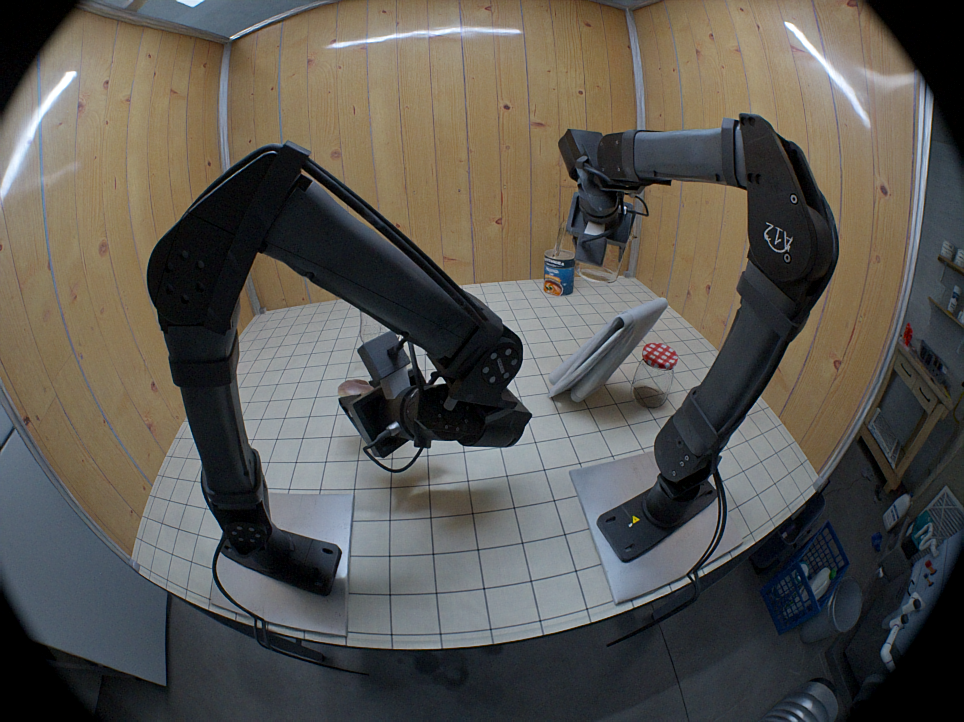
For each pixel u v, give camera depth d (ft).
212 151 2.030
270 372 2.315
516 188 2.927
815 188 0.420
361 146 2.535
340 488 1.497
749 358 0.694
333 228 0.633
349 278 0.704
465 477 1.554
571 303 2.985
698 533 1.107
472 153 2.706
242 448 0.788
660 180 1.027
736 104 1.299
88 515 0.542
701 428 0.894
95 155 0.551
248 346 2.661
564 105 2.489
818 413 1.187
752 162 0.478
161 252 0.420
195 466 1.512
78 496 0.529
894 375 2.529
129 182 1.038
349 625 0.925
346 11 1.659
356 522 1.343
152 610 1.625
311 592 1.002
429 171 2.756
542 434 1.754
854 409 0.848
